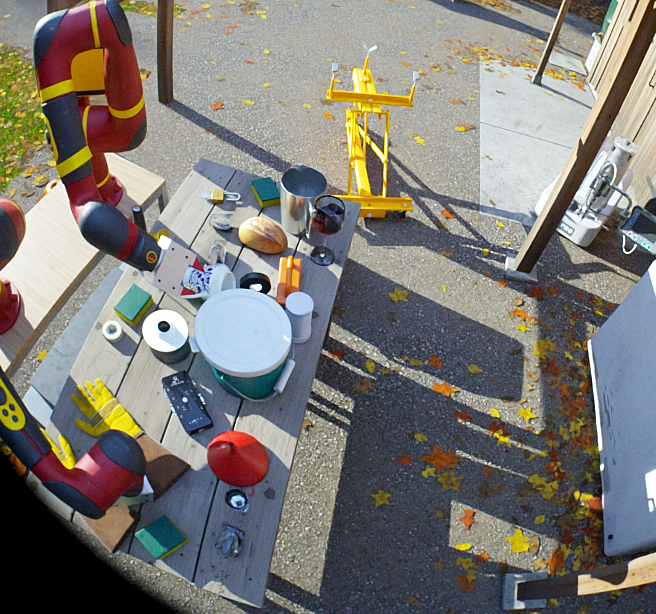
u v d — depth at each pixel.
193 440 0.805
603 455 1.704
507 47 5.418
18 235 0.562
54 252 1.048
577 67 5.537
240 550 0.631
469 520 1.437
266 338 0.890
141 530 0.554
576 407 1.976
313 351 1.101
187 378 0.898
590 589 0.823
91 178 0.830
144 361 0.910
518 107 4.252
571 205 2.992
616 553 1.258
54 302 0.931
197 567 0.557
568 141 4.003
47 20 0.688
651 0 1.680
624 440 1.609
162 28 2.650
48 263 1.011
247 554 0.629
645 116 3.700
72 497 0.364
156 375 0.895
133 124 1.053
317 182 1.421
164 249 0.862
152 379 0.882
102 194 1.232
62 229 1.121
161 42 2.709
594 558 1.317
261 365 0.834
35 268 0.975
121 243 0.758
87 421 0.716
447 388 1.941
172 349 0.903
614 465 1.589
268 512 0.730
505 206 3.079
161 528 0.580
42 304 0.906
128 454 0.497
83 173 0.802
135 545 0.532
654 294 1.819
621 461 1.557
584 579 0.877
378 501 1.436
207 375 0.950
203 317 0.874
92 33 0.760
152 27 3.812
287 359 1.060
